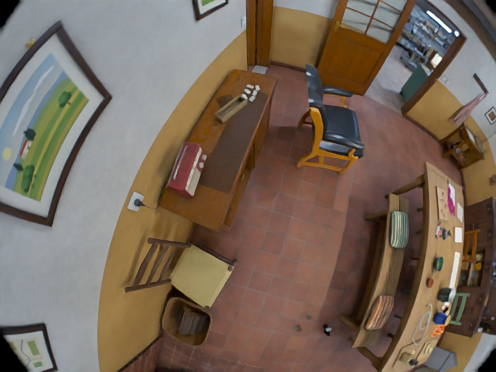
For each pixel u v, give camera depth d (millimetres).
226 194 863
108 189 504
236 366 1071
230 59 1123
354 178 1763
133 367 560
